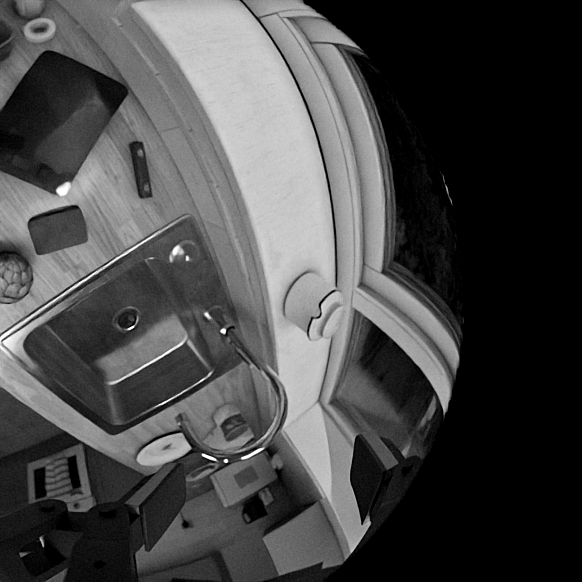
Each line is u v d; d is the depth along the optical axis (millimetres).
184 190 471
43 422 2084
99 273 520
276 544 483
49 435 2196
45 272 501
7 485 1874
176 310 804
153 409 779
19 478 1889
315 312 329
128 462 949
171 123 343
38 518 55
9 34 224
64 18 259
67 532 54
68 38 288
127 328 817
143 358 894
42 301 529
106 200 457
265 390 736
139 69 286
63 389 658
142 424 813
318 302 320
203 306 614
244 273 462
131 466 977
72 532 54
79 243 454
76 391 701
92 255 503
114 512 57
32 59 300
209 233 515
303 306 346
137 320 809
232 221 404
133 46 242
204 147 328
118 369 896
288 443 708
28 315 536
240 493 1076
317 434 633
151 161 434
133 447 887
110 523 52
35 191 424
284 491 1202
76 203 449
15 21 243
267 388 702
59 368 690
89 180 433
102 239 491
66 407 699
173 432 888
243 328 657
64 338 791
